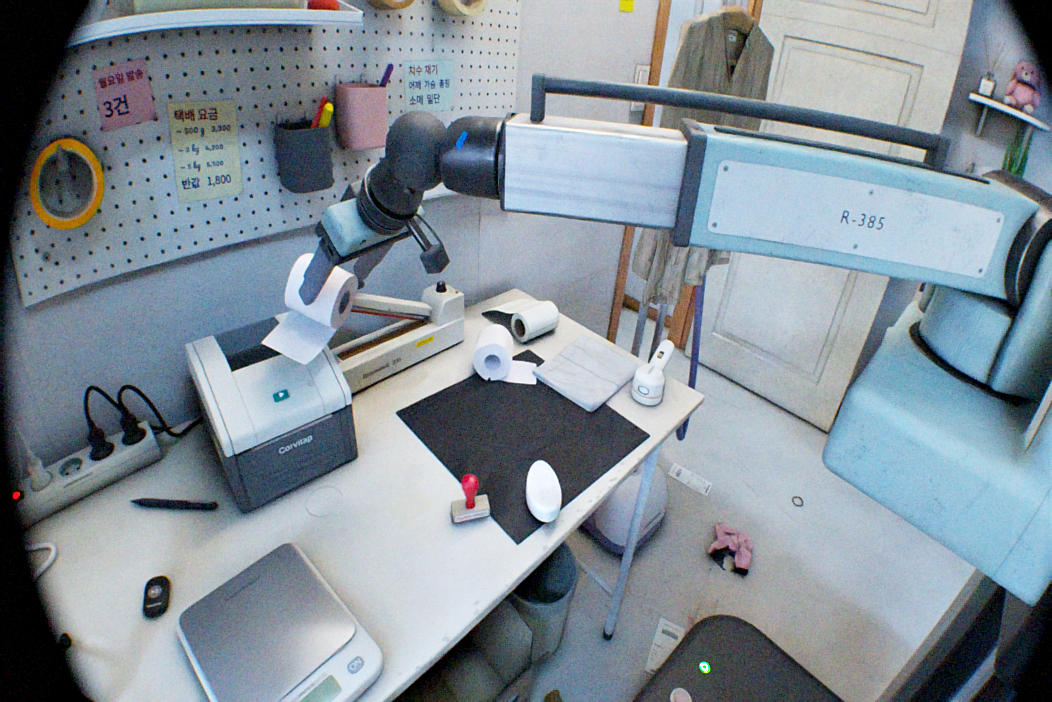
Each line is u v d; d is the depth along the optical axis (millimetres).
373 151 907
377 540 677
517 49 1074
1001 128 1613
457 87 994
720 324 2516
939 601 1552
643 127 496
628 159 454
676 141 444
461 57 974
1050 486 333
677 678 1035
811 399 2282
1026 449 362
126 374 721
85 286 633
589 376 1042
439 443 844
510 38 1048
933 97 1619
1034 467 344
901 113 1718
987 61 1527
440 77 955
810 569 1641
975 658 689
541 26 1125
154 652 500
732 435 2195
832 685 1309
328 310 675
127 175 617
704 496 1877
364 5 788
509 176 477
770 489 1942
